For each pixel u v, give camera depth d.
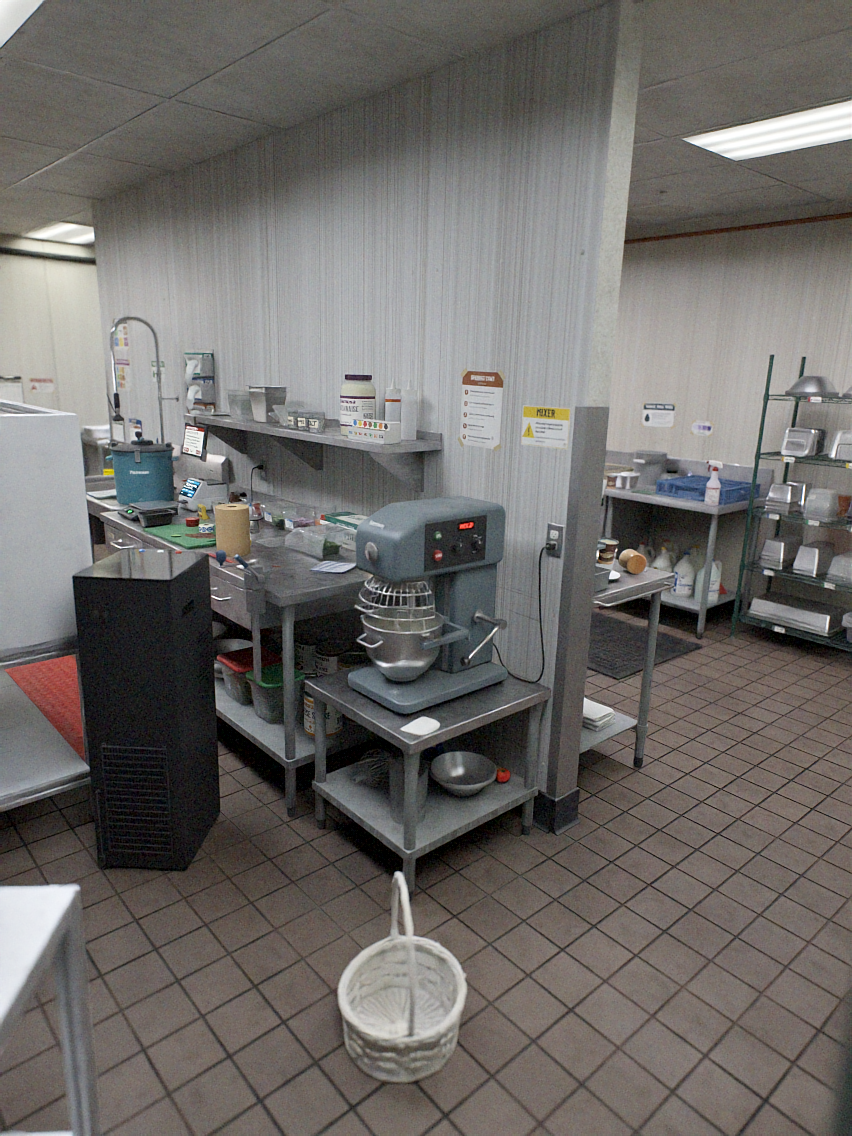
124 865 2.618
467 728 2.472
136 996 2.112
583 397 2.507
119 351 5.476
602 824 2.966
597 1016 2.091
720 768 3.417
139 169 4.416
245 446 4.272
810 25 2.365
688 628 5.273
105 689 2.452
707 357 5.424
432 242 2.929
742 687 4.318
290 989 2.147
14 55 2.804
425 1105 1.828
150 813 2.561
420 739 2.336
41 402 7.536
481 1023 2.056
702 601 4.996
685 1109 1.841
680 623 5.374
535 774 2.824
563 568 2.675
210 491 4.106
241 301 4.080
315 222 3.475
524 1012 2.096
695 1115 1.828
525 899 2.535
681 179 4.250
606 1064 1.950
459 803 2.717
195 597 2.568
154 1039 1.982
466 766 2.887
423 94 2.850
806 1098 1.882
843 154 3.710
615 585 2.982
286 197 3.619
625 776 3.324
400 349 3.162
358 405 3.117
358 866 2.674
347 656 3.445
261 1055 1.945
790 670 4.580
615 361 5.995
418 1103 1.832
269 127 3.516
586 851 2.798
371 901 2.503
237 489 4.351
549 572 2.730
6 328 7.210
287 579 2.853
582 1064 1.948
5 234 7.041
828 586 4.567
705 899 2.572
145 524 3.663
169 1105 1.812
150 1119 1.778
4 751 2.911
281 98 3.140
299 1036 2.001
